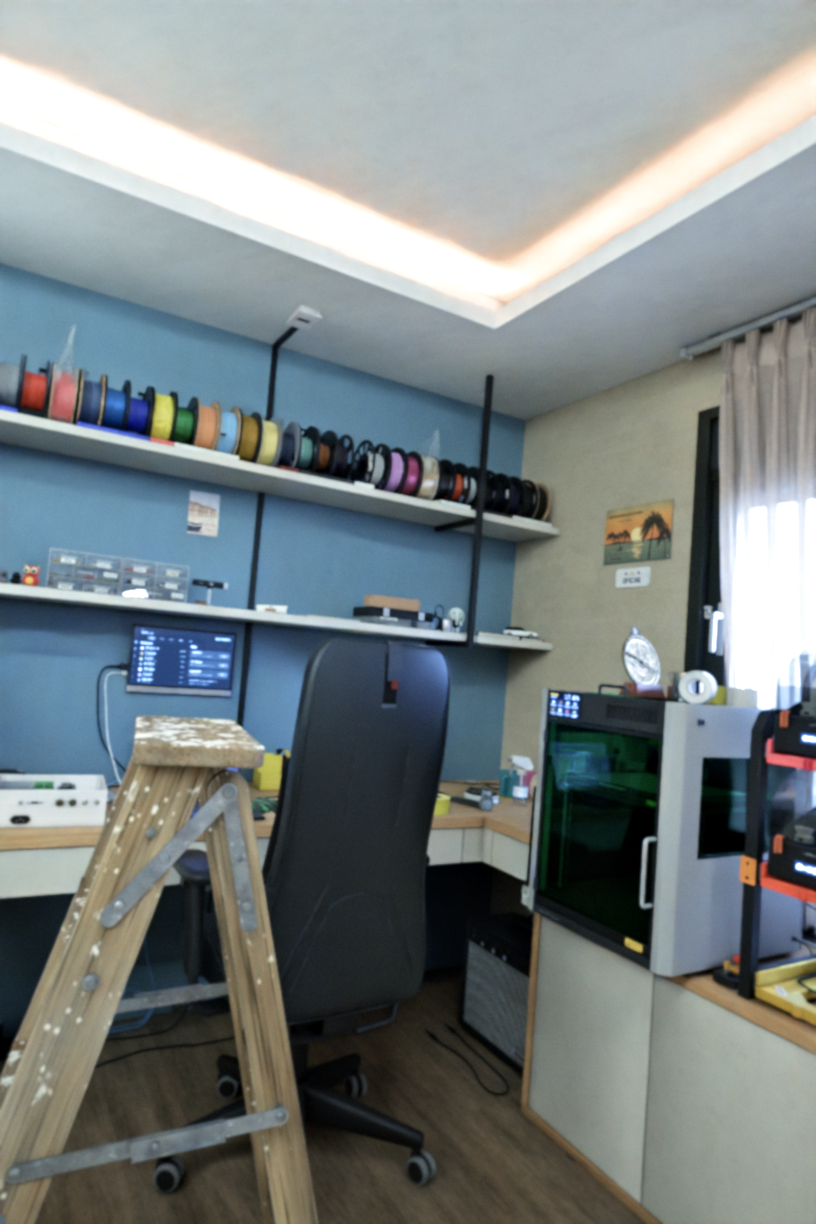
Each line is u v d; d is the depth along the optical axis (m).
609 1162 1.828
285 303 2.411
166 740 1.034
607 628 2.773
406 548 3.017
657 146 1.846
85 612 2.406
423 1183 1.766
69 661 2.381
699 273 2.040
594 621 2.835
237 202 2.196
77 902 1.167
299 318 2.505
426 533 3.066
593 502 2.906
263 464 2.516
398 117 1.819
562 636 2.982
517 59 1.618
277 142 1.943
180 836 1.018
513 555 3.293
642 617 2.632
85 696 2.403
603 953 1.912
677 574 2.518
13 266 2.313
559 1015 2.024
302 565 2.788
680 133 1.796
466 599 3.162
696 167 1.909
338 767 1.613
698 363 2.532
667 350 2.525
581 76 1.650
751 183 1.662
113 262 2.239
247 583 2.680
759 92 1.654
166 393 2.545
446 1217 1.683
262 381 2.719
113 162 2.022
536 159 1.928
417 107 1.781
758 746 1.630
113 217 2.000
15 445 2.312
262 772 2.575
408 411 3.030
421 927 1.813
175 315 2.564
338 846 1.640
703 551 2.427
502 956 2.423
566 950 2.026
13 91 1.837
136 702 2.482
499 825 2.324
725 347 2.330
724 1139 1.573
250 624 2.671
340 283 2.254
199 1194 1.692
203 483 2.605
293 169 2.046
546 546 3.123
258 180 2.106
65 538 2.380
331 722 1.600
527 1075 2.102
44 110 1.895
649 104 1.714
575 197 2.067
